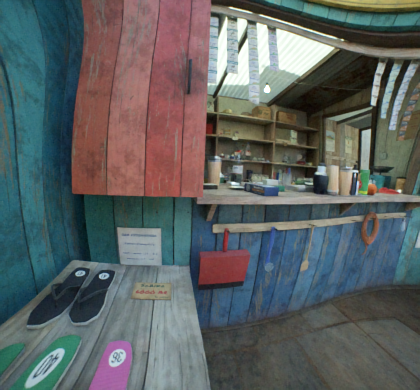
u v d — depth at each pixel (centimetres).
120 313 41.8
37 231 51.9
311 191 101.4
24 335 32.0
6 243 39.8
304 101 268.2
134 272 63.7
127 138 57.2
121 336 34.0
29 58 44.6
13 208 41.9
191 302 50.1
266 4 74.8
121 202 77.8
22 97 42.9
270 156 279.7
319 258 100.9
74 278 50.9
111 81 53.4
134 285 55.5
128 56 52.7
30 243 47.9
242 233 88.9
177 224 83.1
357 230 104.7
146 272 64.7
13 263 41.6
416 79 144.7
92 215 76.6
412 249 120.5
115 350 29.1
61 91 60.5
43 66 49.1
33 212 50.3
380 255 115.3
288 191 98.9
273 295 99.1
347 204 92.1
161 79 56.0
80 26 65.7
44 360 27.1
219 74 219.4
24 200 46.1
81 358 28.1
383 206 107.2
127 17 50.0
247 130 292.4
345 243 103.9
